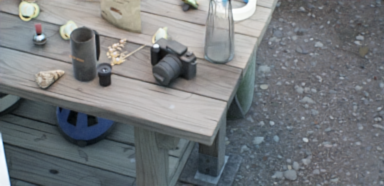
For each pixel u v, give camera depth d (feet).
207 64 9.662
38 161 11.255
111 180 11.072
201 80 9.516
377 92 13.157
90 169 11.178
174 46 9.425
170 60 9.388
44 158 11.285
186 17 10.117
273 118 12.837
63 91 9.415
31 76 9.548
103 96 9.372
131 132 11.550
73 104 9.363
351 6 14.285
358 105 13.002
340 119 12.818
